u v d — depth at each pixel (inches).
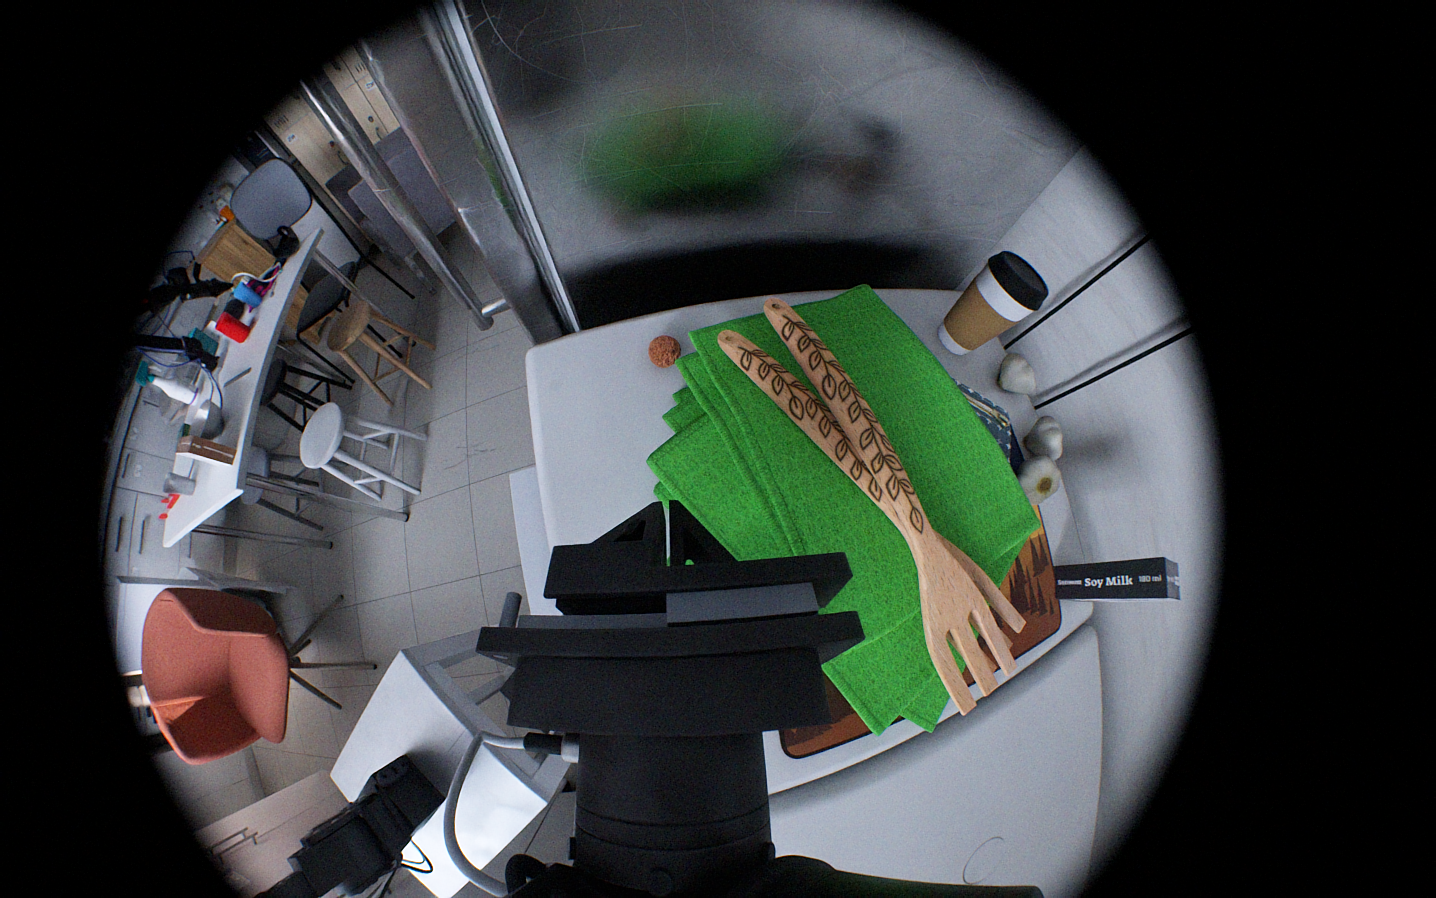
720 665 2.70
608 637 2.85
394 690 13.83
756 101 4.91
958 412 7.25
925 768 7.33
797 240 9.90
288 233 23.18
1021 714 7.28
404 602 44.59
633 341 10.30
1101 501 9.01
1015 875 5.74
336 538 47.33
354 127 3.52
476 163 5.22
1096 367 7.81
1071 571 7.24
